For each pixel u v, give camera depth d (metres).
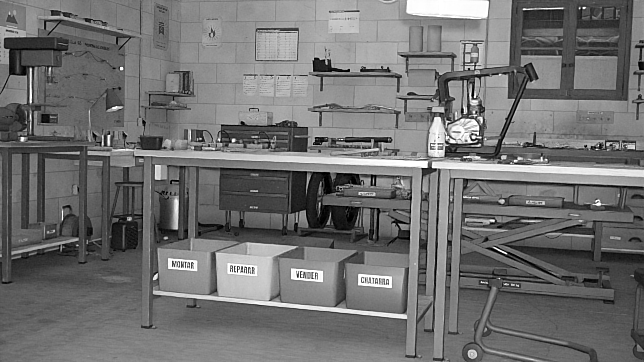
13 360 3.289
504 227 6.788
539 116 7.033
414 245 3.461
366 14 7.432
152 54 7.467
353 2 7.462
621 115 6.837
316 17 7.573
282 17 7.671
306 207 7.048
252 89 7.793
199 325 3.956
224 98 7.888
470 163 3.334
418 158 3.615
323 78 7.585
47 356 3.359
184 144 3.968
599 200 4.794
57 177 6.145
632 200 6.276
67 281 4.950
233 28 7.822
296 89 7.663
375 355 3.519
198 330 3.858
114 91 6.822
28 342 3.562
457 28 7.198
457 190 3.882
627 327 4.178
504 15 7.074
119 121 6.920
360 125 7.504
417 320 3.564
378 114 7.449
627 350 3.725
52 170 6.080
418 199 3.445
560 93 7.039
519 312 4.456
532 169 3.263
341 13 7.496
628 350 3.725
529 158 3.704
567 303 4.735
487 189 5.129
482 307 4.557
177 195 7.132
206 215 8.011
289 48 7.662
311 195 7.017
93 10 6.505
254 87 7.786
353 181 7.335
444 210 3.415
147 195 3.823
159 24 7.567
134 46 7.149
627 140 6.711
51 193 6.082
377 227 7.145
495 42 7.108
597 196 4.959
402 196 5.149
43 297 4.481
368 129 7.484
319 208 7.664
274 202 7.261
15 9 5.574
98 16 6.579
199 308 4.324
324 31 7.558
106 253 5.726
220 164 3.713
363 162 3.465
